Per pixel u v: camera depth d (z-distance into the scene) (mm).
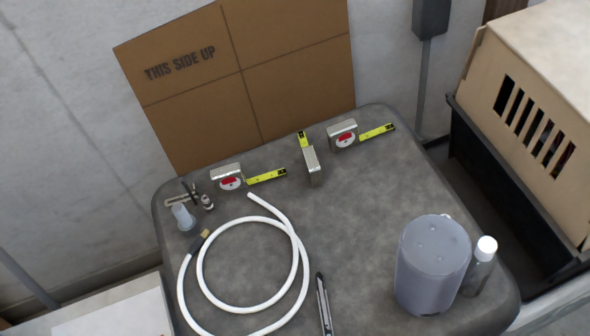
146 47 886
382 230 708
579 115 623
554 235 732
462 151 999
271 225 738
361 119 839
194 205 778
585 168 643
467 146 959
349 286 664
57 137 977
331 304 652
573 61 677
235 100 1054
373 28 1083
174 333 863
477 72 818
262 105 1092
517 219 879
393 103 1319
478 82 824
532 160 749
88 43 847
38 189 1064
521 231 885
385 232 705
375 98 1274
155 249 1406
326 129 772
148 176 1173
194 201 766
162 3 846
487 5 1146
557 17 738
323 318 635
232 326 651
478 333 618
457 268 508
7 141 933
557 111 663
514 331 976
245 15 916
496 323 620
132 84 931
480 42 787
